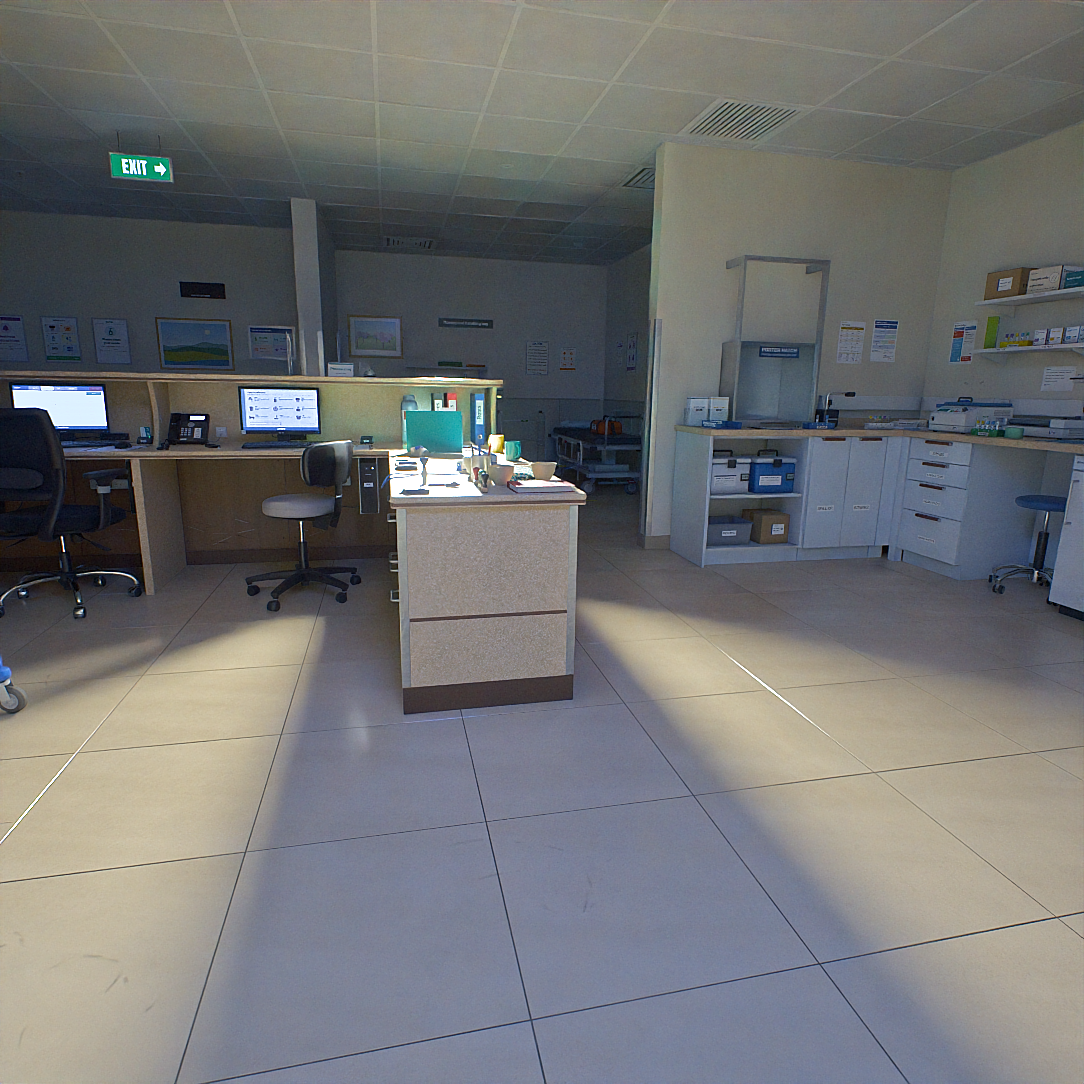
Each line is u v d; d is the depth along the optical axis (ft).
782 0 9.142
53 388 12.471
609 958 4.560
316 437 14.211
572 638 8.180
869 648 10.201
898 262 16.174
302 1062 3.825
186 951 4.558
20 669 8.947
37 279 21.814
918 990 4.356
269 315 23.546
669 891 5.180
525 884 5.227
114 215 21.635
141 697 8.213
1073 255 13.256
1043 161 13.790
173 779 6.529
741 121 13.204
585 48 10.521
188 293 22.707
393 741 7.297
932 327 16.731
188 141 14.878
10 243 21.448
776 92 11.948
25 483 10.442
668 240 14.835
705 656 9.784
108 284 22.280
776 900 5.107
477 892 5.136
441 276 27.590
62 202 20.162
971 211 15.511
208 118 13.565
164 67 11.398
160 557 12.589
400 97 12.423
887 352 16.612
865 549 15.820
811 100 12.250
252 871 5.316
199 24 10.011
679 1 9.207
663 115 13.031
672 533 16.164
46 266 21.793
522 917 4.901
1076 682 9.110
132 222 22.056
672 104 12.523
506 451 11.025
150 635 10.226
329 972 4.414
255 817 5.985
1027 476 13.851
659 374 15.445
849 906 5.060
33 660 9.241
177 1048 3.893
